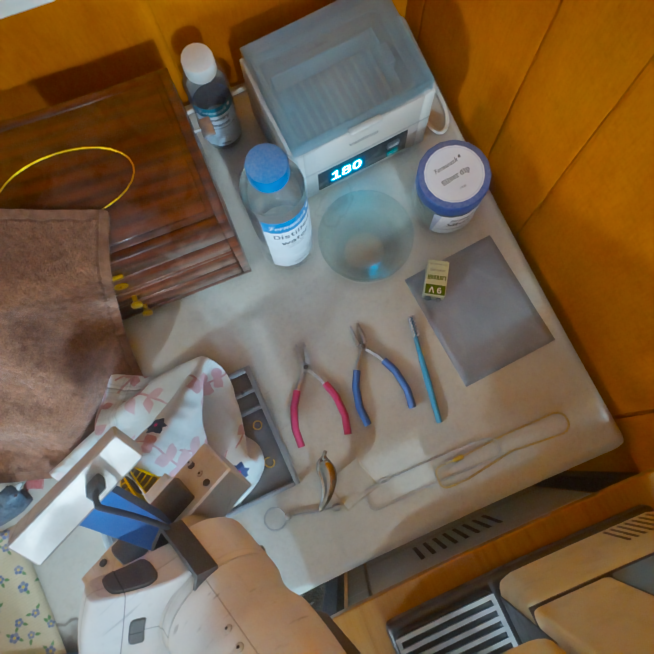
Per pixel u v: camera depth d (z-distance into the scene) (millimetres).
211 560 405
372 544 659
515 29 583
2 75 640
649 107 461
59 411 629
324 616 445
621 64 471
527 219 707
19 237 557
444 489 669
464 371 692
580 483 745
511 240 724
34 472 663
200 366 643
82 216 559
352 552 658
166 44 685
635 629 353
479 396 688
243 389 688
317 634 373
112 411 665
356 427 683
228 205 736
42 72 654
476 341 699
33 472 662
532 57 573
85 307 605
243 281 718
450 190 655
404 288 714
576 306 681
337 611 614
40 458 660
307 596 1351
